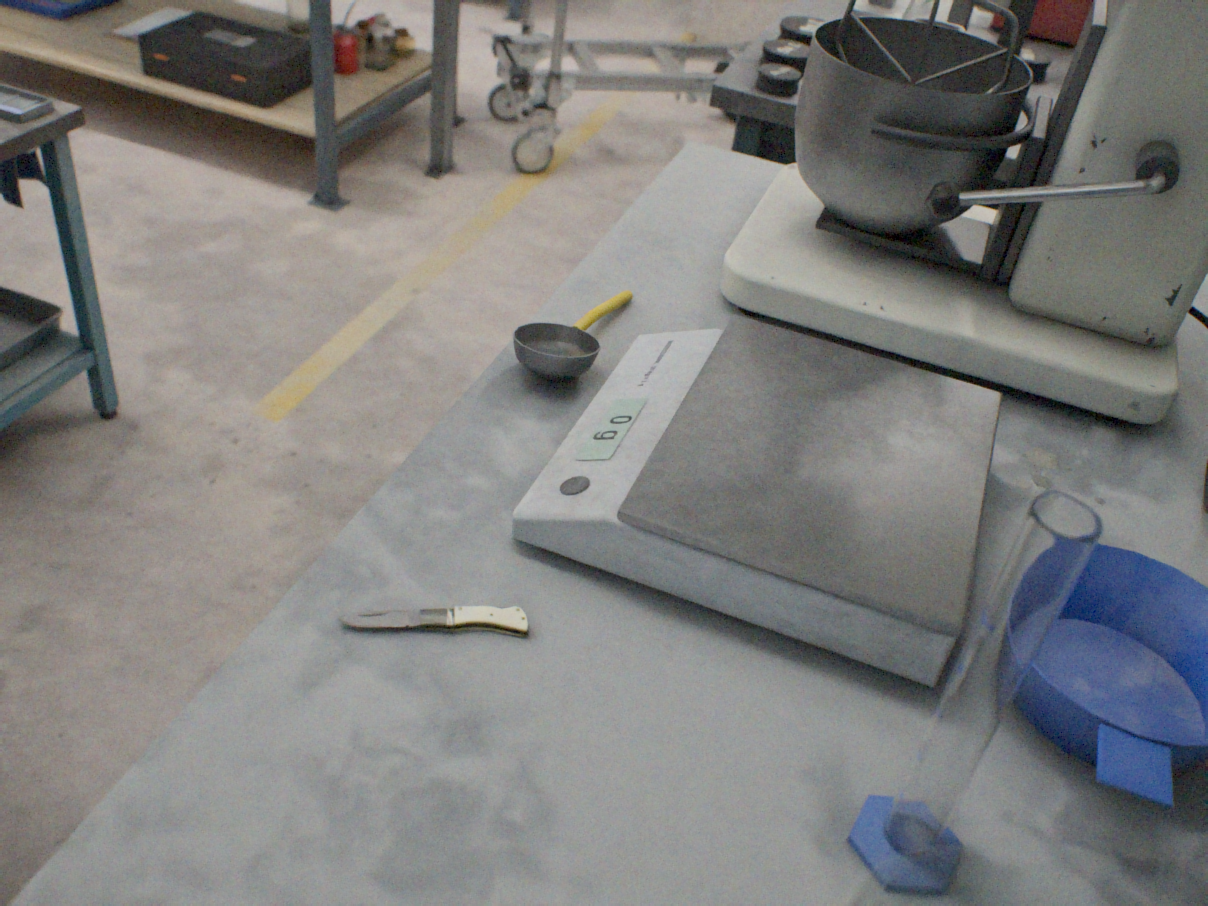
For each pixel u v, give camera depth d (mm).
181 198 2909
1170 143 900
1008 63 986
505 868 590
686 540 710
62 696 1662
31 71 3435
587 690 690
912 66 1112
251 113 2895
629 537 733
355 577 742
